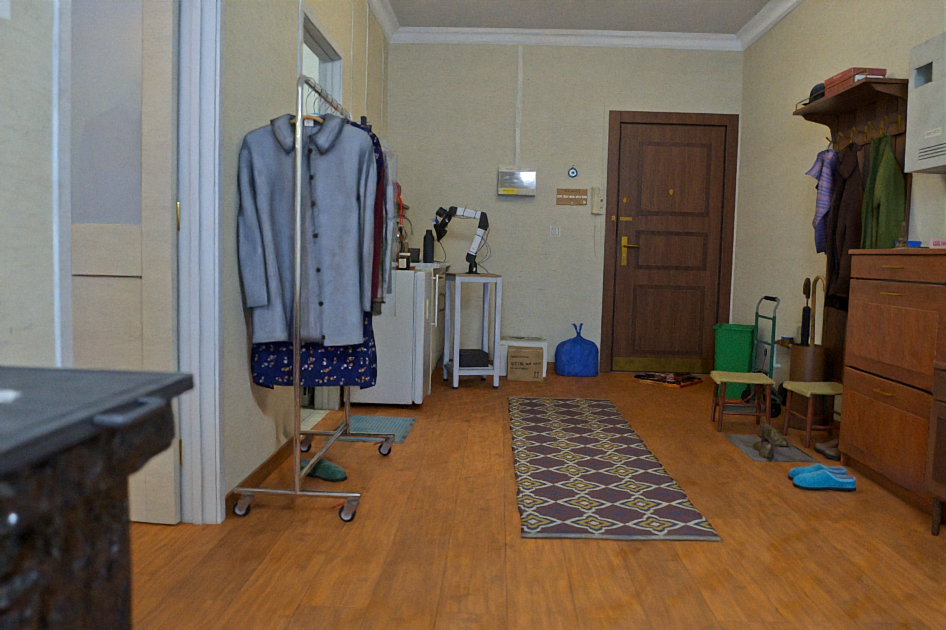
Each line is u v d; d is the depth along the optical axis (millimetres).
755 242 5657
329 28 4033
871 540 2554
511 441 3867
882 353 3125
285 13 3209
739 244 6041
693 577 2242
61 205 1577
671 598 2098
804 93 4761
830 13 4372
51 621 779
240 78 2688
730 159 6076
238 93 2674
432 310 5057
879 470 3118
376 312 3099
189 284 2508
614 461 3514
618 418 4448
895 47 3617
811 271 4609
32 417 742
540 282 6234
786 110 5070
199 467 2549
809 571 2291
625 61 6054
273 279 2667
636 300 6214
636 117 6075
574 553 2414
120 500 935
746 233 5872
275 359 2808
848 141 4067
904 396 2943
